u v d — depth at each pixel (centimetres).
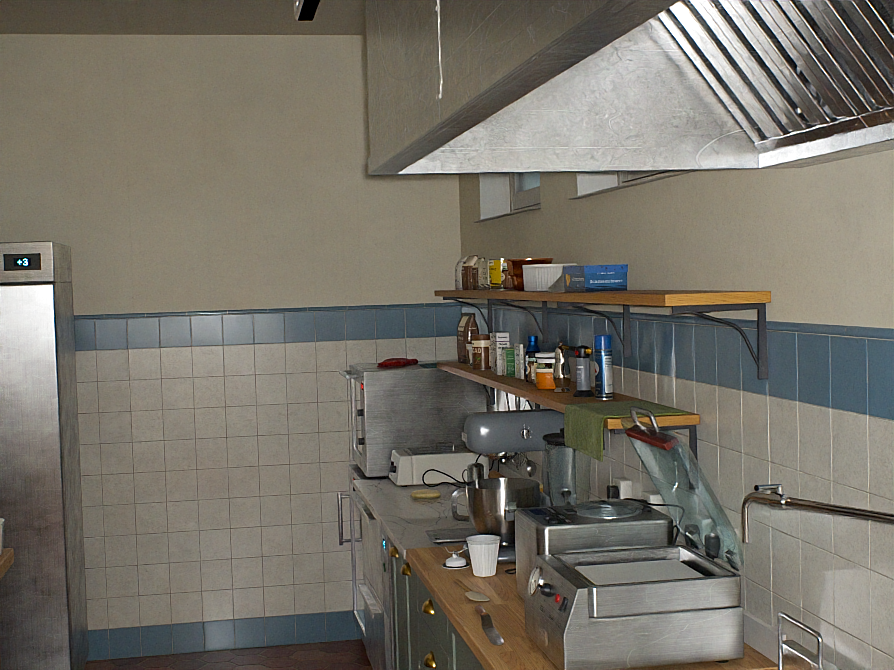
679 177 341.8
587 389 387.5
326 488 636.1
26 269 536.6
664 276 356.1
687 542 327.5
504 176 594.9
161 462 621.2
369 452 577.6
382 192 635.3
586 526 328.9
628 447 391.7
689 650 285.1
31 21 574.0
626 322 383.9
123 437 617.5
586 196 421.9
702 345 329.1
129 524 619.8
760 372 289.8
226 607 629.8
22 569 541.1
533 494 400.2
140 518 620.6
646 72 263.5
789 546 283.4
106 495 617.3
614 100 262.5
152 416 619.6
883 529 242.9
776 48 232.4
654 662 283.7
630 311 386.2
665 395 357.7
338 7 564.7
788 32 224.1
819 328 264.8
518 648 305.4
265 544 631.9
